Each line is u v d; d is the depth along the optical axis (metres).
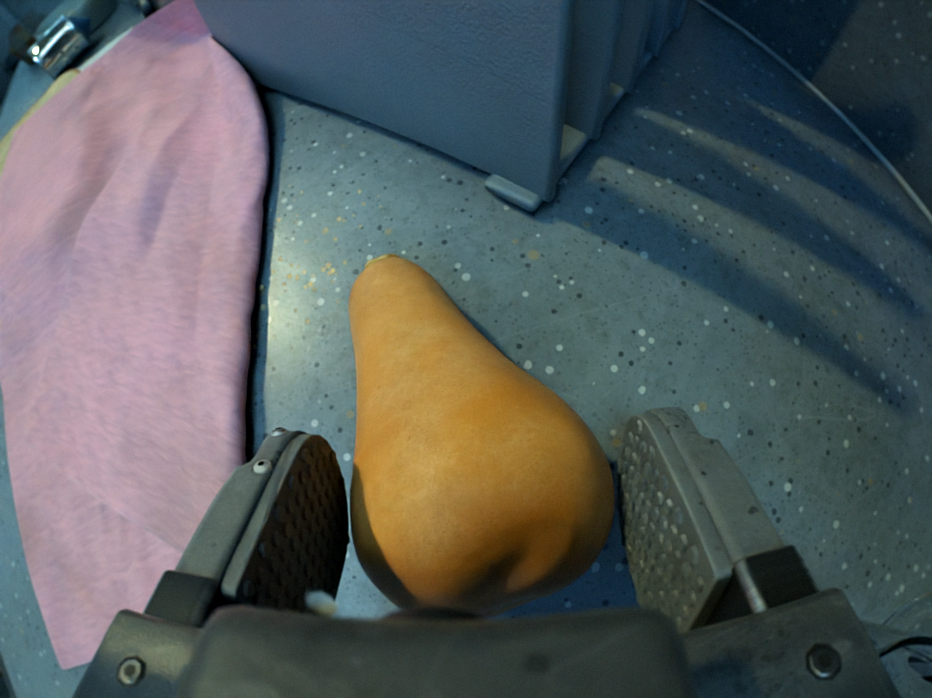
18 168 0.215
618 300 0.164
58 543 0.153
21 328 0.184
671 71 0.201
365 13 0.127
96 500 0.158
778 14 0.179
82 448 0.165
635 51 0.163
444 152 0.183
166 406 0.166
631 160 0.183
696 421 0.147
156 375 0.171
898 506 0.123
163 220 0.196
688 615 0.058
